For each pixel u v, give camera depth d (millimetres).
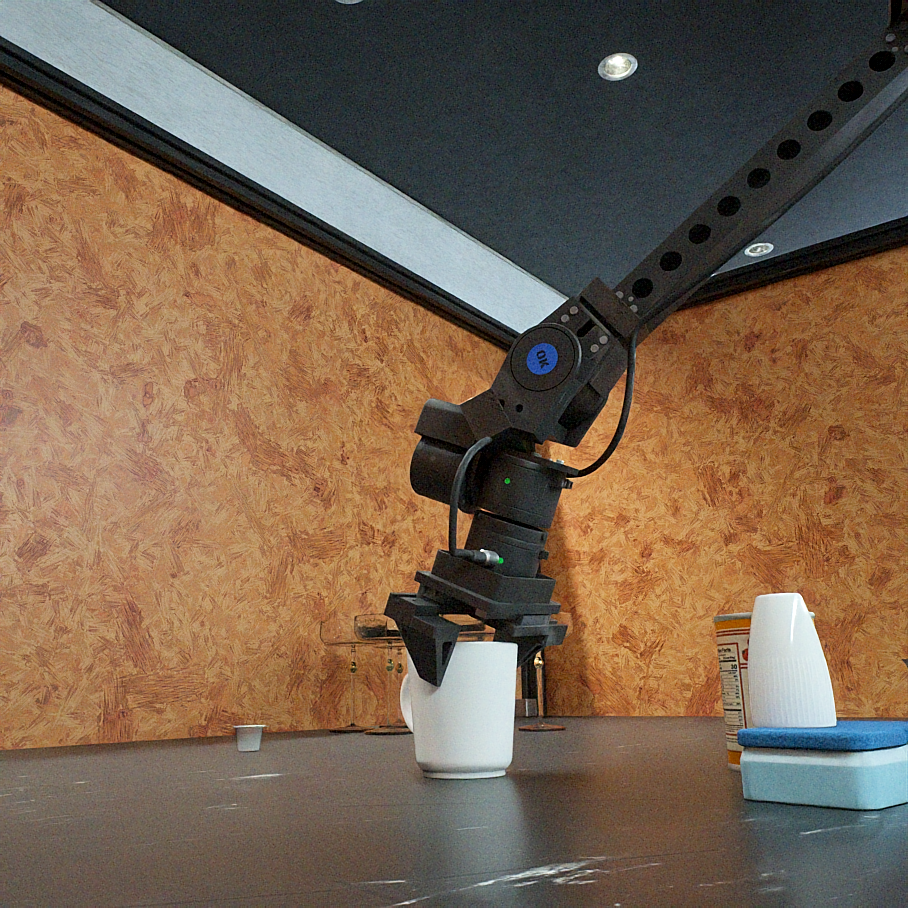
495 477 610
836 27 2061
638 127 2417
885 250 1622
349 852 326
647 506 1816
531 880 274
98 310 1195
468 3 1969
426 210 2798
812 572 1584
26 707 1020
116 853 333
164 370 1266
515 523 652
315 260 1578
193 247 1352
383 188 2651
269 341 1448
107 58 1938
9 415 1067
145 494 1202
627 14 2010
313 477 1473
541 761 711
